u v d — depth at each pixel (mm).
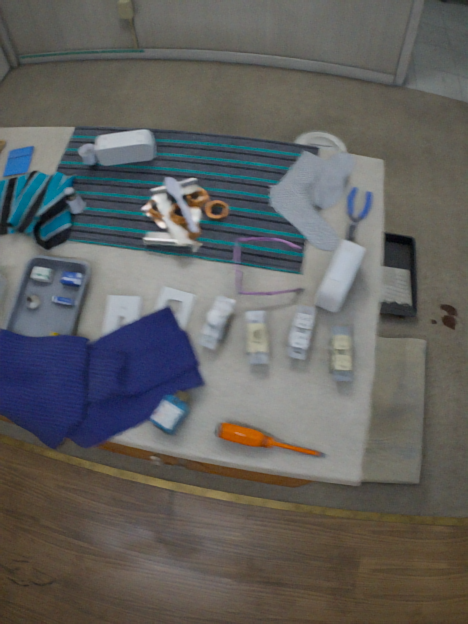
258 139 1110
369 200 1028
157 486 1673
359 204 1038
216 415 866
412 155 2247
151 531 1606
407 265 1997
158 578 1533
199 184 1063
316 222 1016
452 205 2124
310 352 908
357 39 2225
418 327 1888
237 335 925
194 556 1567
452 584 1470
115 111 2418
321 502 1635
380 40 2191
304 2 2069
